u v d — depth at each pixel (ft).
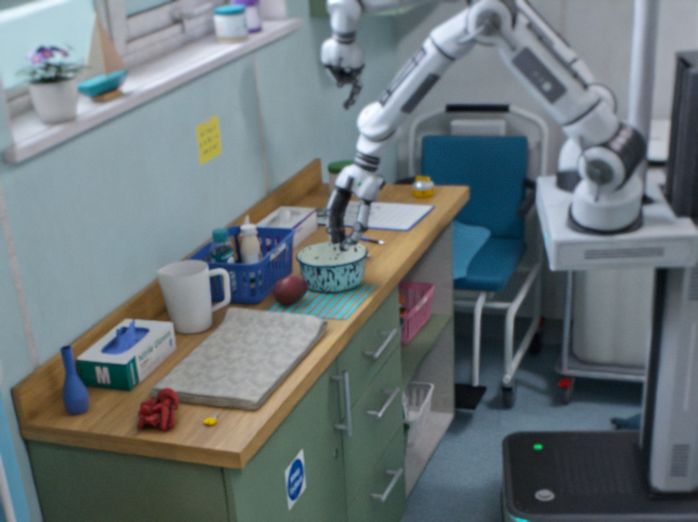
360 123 8.468
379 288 8.931
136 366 7.707
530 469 10.285
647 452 9.941
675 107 8.647
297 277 8.699
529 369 14.038
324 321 8.211
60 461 7.467
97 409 7.464
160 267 8.943
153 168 8.653
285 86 10.763
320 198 11.249
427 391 12.315
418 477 11.336
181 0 9.859
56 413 7.468
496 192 13.477
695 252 8.211
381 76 13.295
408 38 13.488
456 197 10.863
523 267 13.726
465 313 14.933
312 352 7.958
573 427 12.634
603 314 12.574
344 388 8.346
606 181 7.966
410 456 11.627
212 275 8.402
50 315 7.622
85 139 7.753
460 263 12.916
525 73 7.782
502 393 13.088
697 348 8.962
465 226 13.719
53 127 7.355
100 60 7.937
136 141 8.375
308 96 11.316
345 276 8.790
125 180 8.299
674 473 9.550
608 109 7.851
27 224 7.260
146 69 8.947
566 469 10.218
